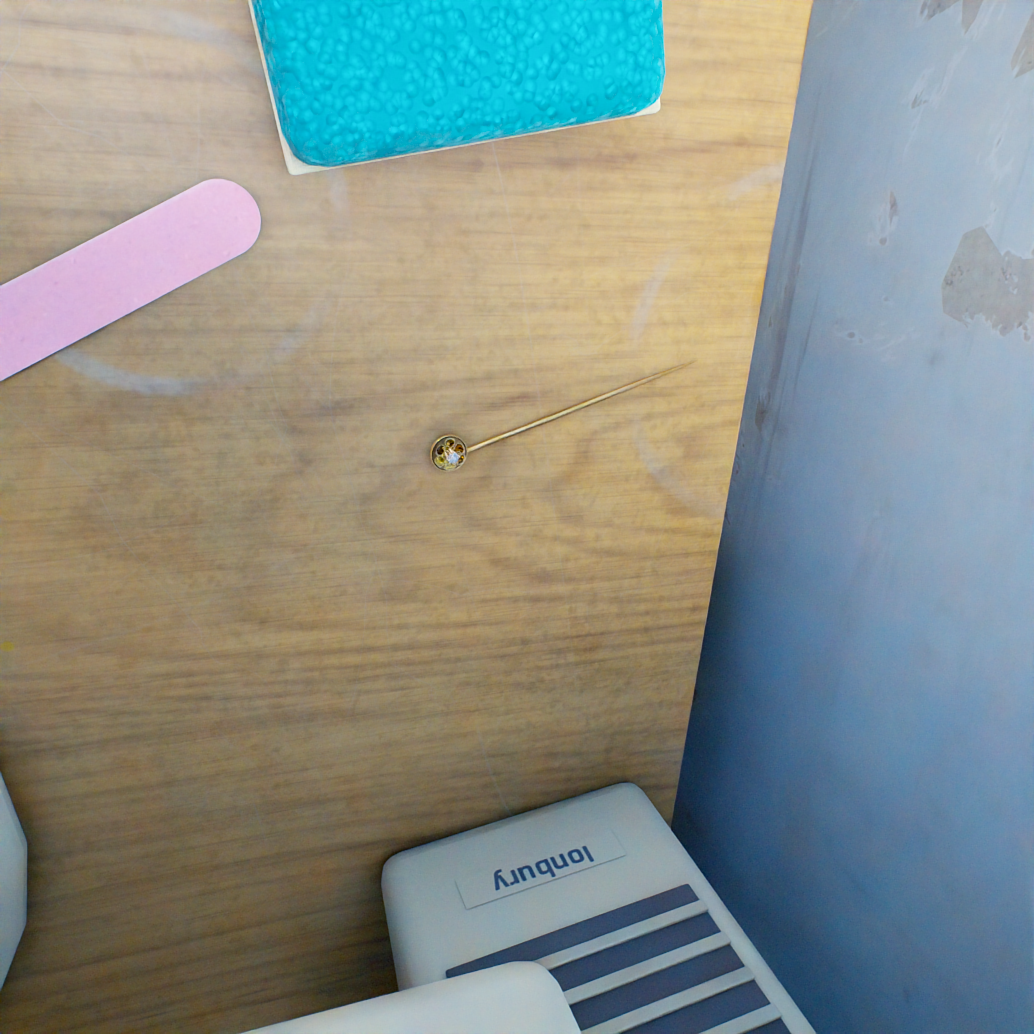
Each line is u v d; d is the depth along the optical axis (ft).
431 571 0.651
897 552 0.686
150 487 0.560
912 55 0.637
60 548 0.556
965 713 0.638
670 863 0.702
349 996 0.791
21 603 0.561
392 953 0.760
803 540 0.790
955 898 0.660
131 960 0.696
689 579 0.737
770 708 0.855
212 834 0.676
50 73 0.461
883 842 0.726
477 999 0.392
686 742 1.008
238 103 0.495
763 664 0.860
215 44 0.480
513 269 0.584
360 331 0.566
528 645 0.707
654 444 0.674
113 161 0.485
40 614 0.567
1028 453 0.574
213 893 0.697
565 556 0.686
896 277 0.666
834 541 0.752
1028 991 0.607
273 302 0.541
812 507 0.775
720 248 0.629
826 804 0.789
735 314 0.654
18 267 0.490
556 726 0.750
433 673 0.687
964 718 0.639
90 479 0.546
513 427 0.628
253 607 0.615
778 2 0.575
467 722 0.717
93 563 0.566
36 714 0.592
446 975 0.624
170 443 0.553
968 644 0.630
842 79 0.703
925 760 0.677
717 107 0.588
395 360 0.581
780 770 0.848
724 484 0.711
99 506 0.554
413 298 0.569
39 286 0.493
